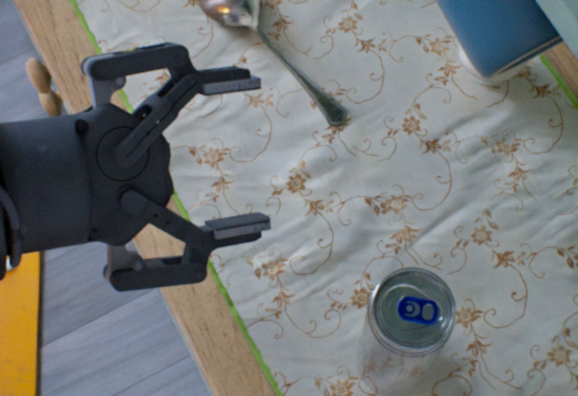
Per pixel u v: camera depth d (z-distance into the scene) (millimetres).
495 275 872
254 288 869
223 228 662
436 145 912
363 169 905
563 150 910
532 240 882
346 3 961
